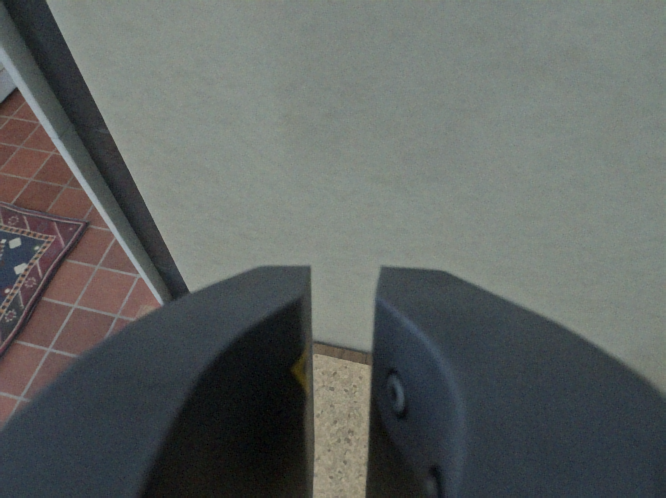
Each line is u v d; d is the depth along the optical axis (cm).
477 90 15.1
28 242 148.3
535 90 14.7
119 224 30.3
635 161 16.1
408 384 6.1
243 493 6.2
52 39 18.9
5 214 154.1
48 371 124.7
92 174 26.2
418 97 15.9
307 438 8.6
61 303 136.9
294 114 17.8
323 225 23.9
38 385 122.3
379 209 21.7
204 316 6.2
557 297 24.9
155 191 24.6
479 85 15.0
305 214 23.4
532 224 20.3
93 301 137.8
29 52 19.8
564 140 16.1
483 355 5.0
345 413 35.2
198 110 18.7
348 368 37.3
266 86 16.9
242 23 14.9
